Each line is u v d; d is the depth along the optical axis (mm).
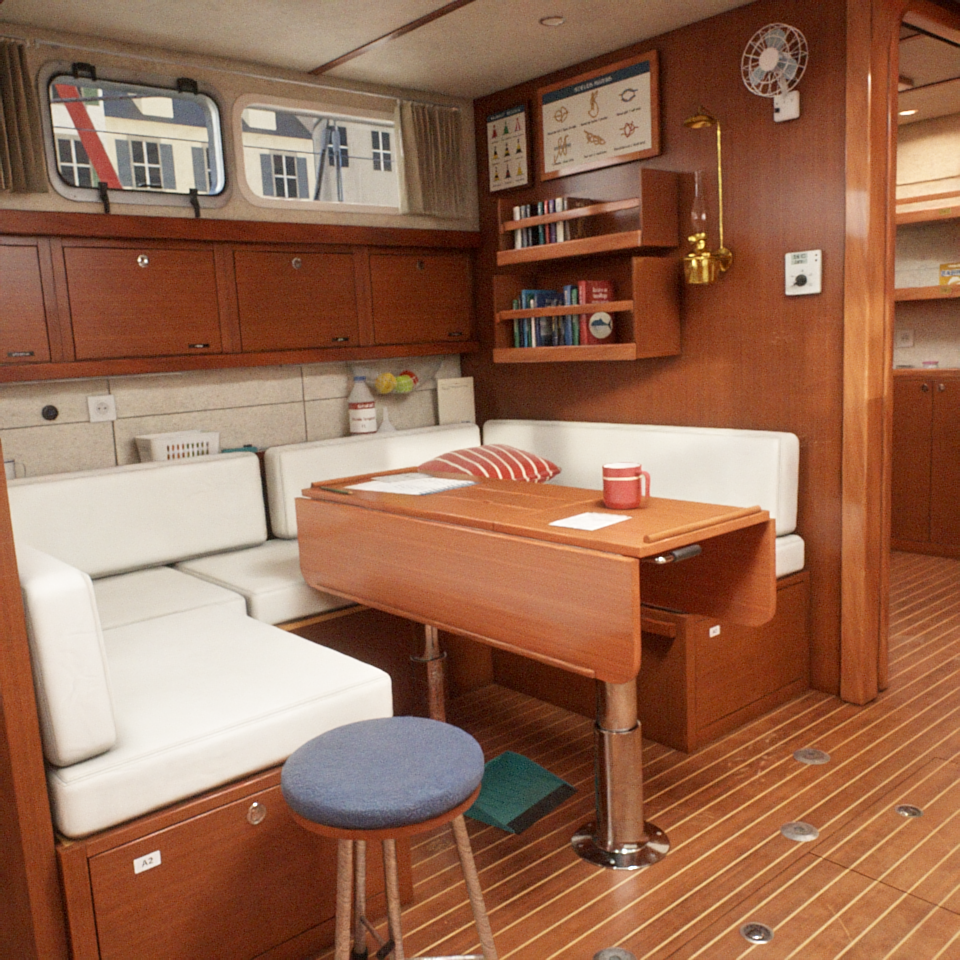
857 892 1776
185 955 1511
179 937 1502
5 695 1317
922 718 2530
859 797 2129
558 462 3279
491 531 1856
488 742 2520
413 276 3449
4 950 1572
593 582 1635
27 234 2551
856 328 2481
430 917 1767
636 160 2983
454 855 1975
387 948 1471
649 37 2875
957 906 1719
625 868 1889
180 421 3030
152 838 1457
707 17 2717
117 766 1424
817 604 2717
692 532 1668
